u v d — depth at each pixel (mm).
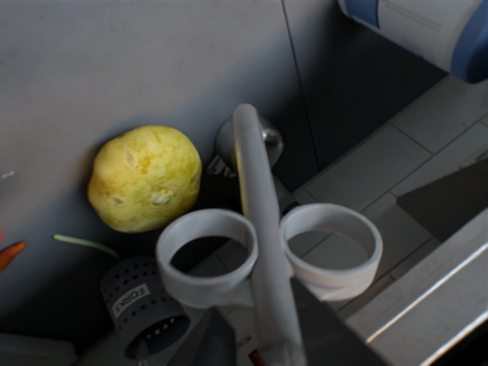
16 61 301
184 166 375
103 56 336
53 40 305
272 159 479
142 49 351
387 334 167
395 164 654
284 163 605
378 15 389
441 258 175
